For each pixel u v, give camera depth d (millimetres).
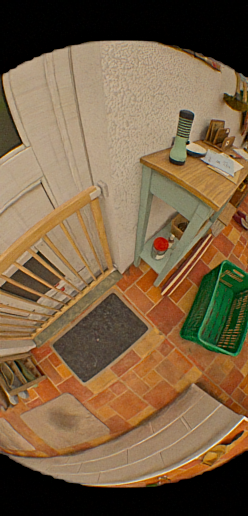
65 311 1029
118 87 154
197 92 223
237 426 201
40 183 376
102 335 960
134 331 967
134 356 904
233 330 778
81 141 325
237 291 970
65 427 626
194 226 426
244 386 690
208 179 333
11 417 581
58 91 155
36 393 754
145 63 98
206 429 314
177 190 390
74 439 568
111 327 982
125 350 917
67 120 244
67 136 285
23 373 707
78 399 763
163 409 715
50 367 860
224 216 1086
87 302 1055
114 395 784
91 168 422
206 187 317
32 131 222
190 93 223
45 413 672
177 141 292
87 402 755
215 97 259
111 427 655
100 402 758
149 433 526
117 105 198
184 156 325
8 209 351
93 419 683
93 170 422
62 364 876
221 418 321
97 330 975
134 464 253
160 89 190
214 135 431
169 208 875
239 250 1197
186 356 881
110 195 461
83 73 116
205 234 1268
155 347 925
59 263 723
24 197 368
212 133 409
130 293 1081
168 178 382
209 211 343
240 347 616
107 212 576
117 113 217
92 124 256
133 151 347
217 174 349
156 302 1049
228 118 437
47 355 899
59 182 410
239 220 1282
